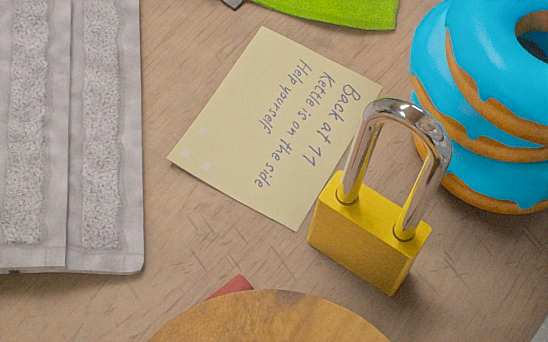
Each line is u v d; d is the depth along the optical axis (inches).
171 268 18.78
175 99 20.54
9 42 20.10
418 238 17.43
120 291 18.48
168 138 20.10
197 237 19.13
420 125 14.54
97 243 18.53
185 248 19.00
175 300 18.49
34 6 20.57
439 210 19.86
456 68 17.32
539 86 16.26
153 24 21.38
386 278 18.39
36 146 19.03
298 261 19.08
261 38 21.43
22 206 18.41
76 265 18.21
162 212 19.31
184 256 18.92
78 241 18.44
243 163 19.95
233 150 20.05
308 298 15.86
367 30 21.80
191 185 19.64
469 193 19.29
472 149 18.38
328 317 15.73
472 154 18.91
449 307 18.89
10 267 17.85
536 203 19.26
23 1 20.61
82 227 18.59
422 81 18.49
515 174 18.81
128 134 19.80
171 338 15.31
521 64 16.47
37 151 18.98
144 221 19.19
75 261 18.24
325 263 19.11
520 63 16.49
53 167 18.85
